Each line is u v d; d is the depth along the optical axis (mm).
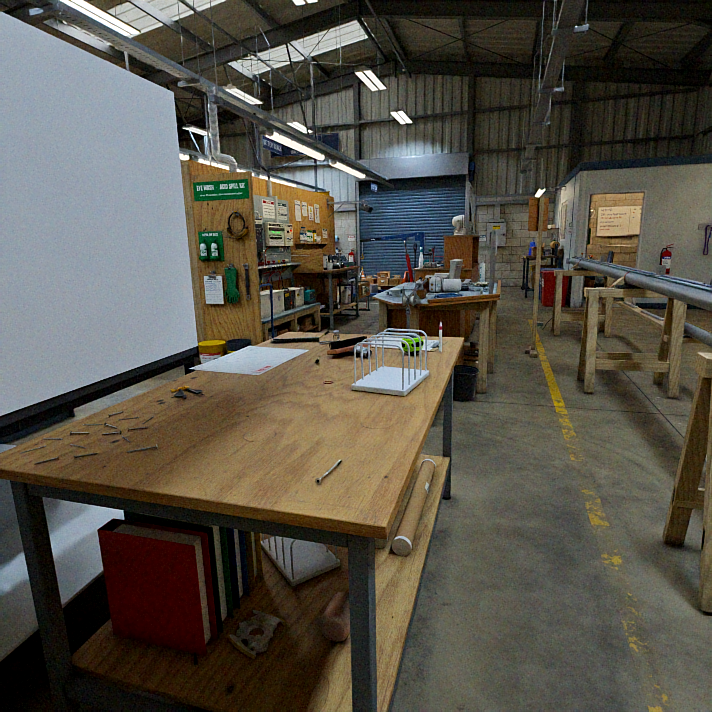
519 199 12830
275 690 1120
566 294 9506
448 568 1870
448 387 2245
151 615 1239
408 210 13672
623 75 11658
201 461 1009
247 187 4684
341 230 14412
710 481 1592
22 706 1342
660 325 4414
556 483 2503
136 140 1562
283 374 1678
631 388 4057
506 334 6524
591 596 1706
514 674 1406
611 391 3990
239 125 14844
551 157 12586
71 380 1353
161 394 1479
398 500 851
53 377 1296
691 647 1485
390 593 1422
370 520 780
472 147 13043
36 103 1218
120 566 1231
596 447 2925
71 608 1705
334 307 7547
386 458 1003
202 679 1153
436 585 1779
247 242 4812
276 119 6759
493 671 1418
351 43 12102
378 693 1107
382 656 1205
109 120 1450
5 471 994
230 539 1329
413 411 1280
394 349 2034
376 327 7300
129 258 1552
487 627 1580
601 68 11756
